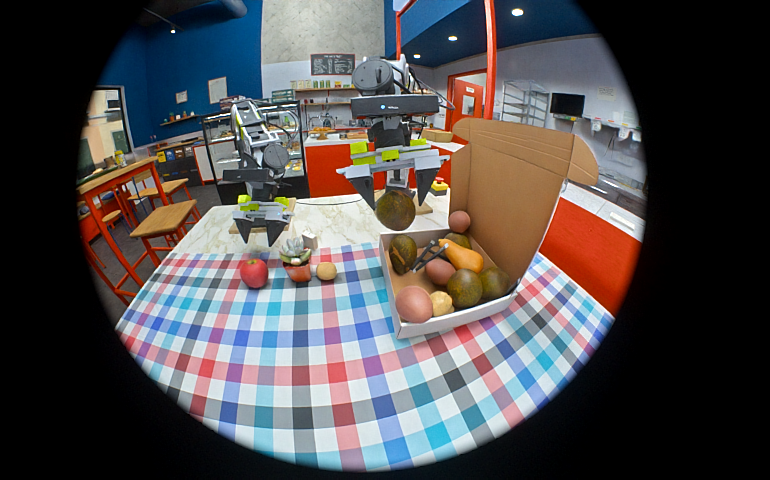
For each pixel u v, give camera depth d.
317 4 2.491
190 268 0.349
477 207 0.377
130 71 1.489
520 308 0.254
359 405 0.147
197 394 0.103
